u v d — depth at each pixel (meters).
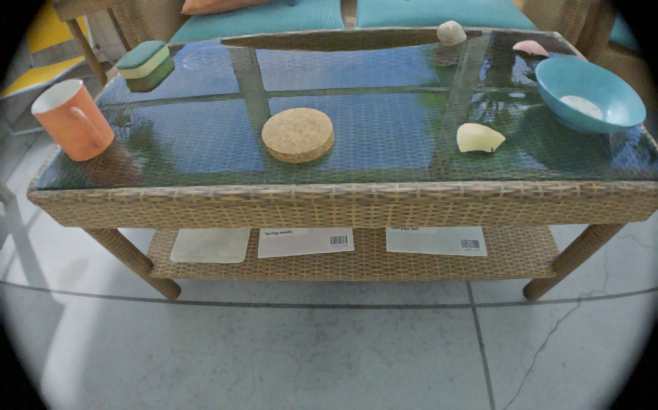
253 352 0.666
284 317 0.711
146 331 0.704
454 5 0.876
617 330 0.619
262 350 0.668
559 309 0.670
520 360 0.613
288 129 0.402
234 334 0.693
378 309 0.709
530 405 0.555
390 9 0.885
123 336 0.697
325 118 0.412
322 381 0.622
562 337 0.630
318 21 0.890
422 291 0.729
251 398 0.607
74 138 0.389
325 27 0.890
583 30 0.842
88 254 0.851
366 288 0.743
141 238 0.876
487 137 0.372
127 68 0.545
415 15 0.869
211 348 0.675
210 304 0.741
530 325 0.656
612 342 0.604
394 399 0.591
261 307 0.730
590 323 0.640
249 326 0.703
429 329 0.673
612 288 0.684
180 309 0.736
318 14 0.902
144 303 0.749
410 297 0.722
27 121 1.388
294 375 0.632
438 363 0.627
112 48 1.647
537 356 0.613
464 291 0.721
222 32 0.906
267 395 0.609
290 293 0.747
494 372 0.604
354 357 0.648
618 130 0.341
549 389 0.568
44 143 1.235
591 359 0.591
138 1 0.786
